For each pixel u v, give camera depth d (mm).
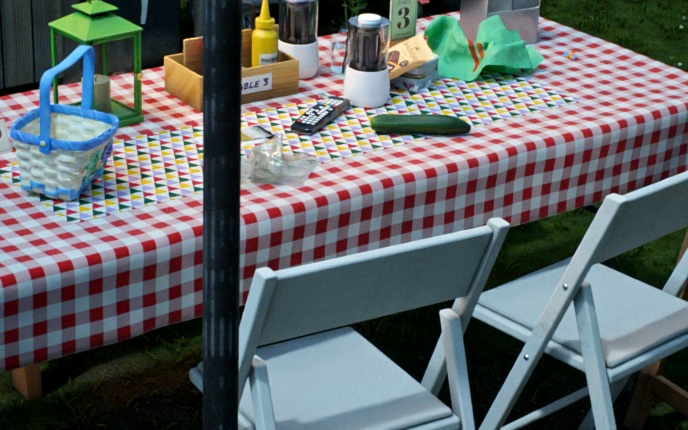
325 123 3182
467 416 2791
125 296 2672
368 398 2803
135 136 3105
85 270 2601
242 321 2530
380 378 2868
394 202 2962
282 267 2854
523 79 3492
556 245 4499
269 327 2544
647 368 3541
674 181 2870
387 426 2721
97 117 2897
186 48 3249
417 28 3802
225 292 1826
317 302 2556
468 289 2745
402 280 2626
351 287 2571
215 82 1726
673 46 6214
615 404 3711
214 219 1790
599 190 3297
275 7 6498
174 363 3797
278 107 3277
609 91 3444
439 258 2631
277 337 2575
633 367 2986
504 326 3118
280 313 2530
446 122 3146
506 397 3082
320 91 3339
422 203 3007
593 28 6391
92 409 3608
